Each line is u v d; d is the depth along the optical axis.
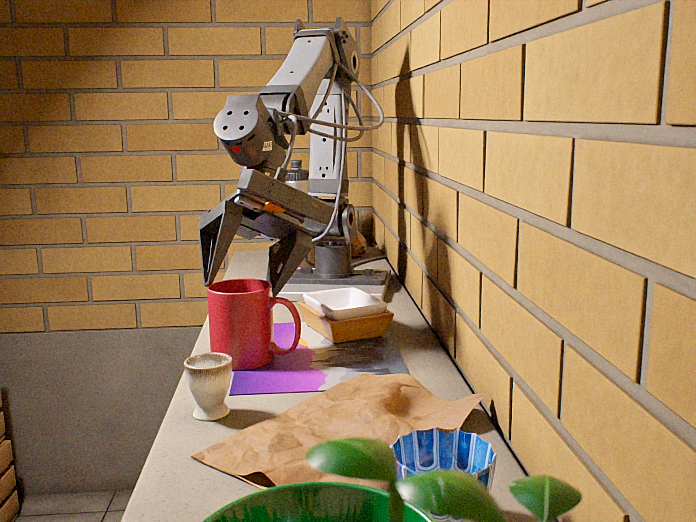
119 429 1.841
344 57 1.129
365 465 0.146
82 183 1.706
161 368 1.816
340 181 1.164
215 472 0.613
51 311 1.763
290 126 0.956
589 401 0.473
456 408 0.702
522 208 0.600
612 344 0.437
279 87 0.981
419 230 1.108
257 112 0.857
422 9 1.027
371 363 0.870
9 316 1.755
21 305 1.756
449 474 0.141
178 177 1.720
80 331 1.782
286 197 0.844
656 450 0.386
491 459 0.521
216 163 1.721
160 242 1.752
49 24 1.625
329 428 0.688
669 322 0.370
